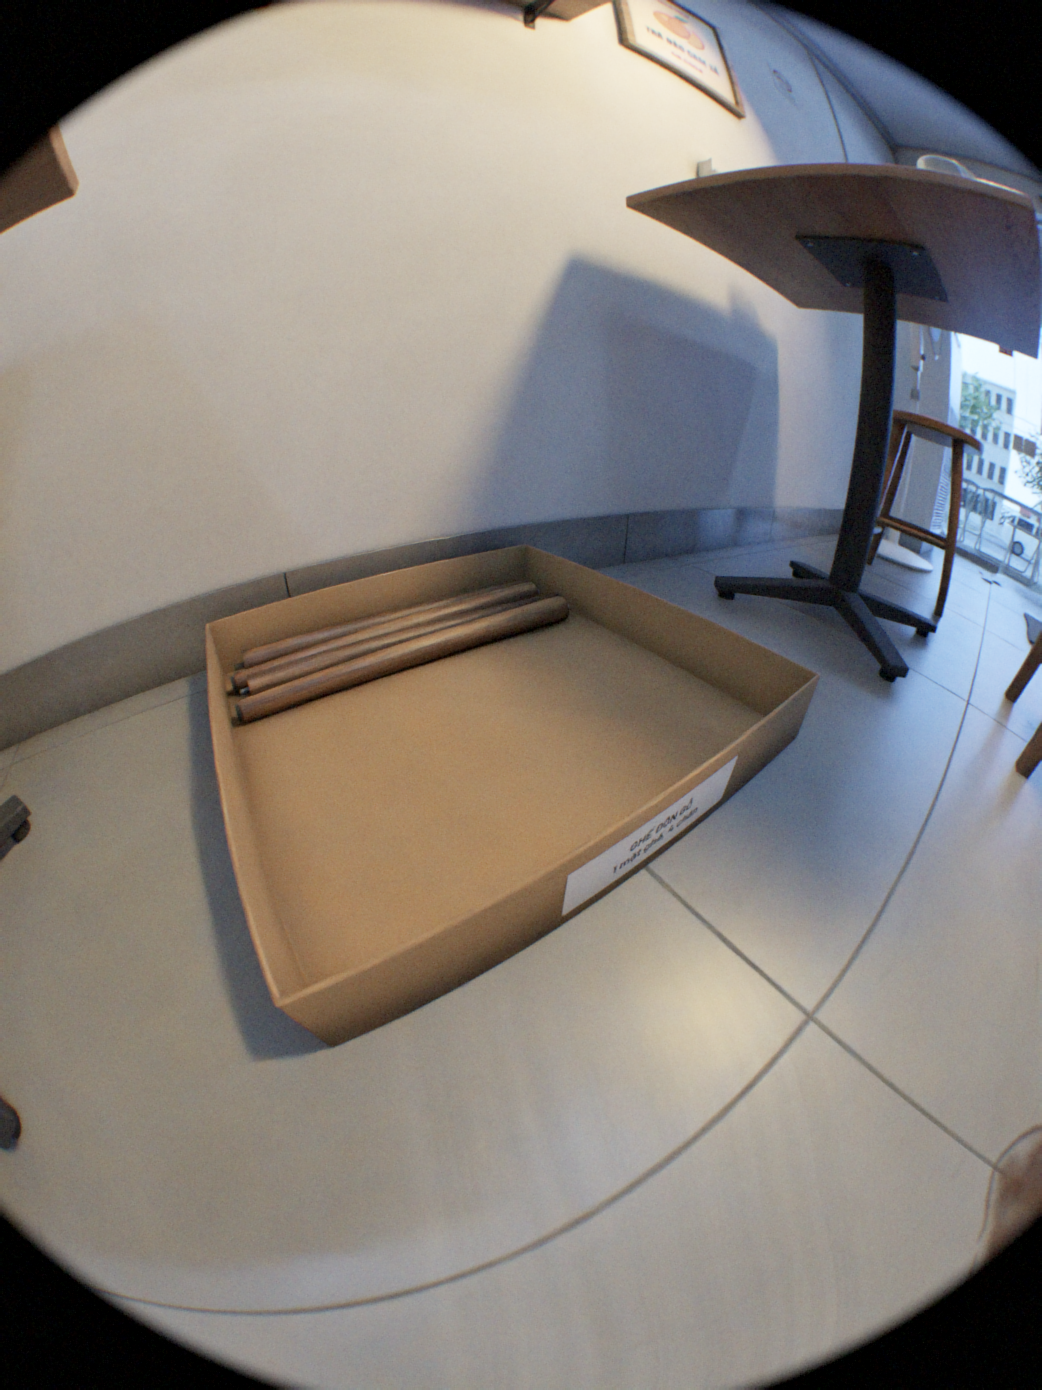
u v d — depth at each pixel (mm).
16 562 293
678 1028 199
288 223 285
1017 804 296
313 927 245
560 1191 124
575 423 654
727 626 631
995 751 374
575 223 450
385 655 483
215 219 230
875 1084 139
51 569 331
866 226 243
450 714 438
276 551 510
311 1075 169
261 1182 106
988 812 297
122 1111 107
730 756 295
